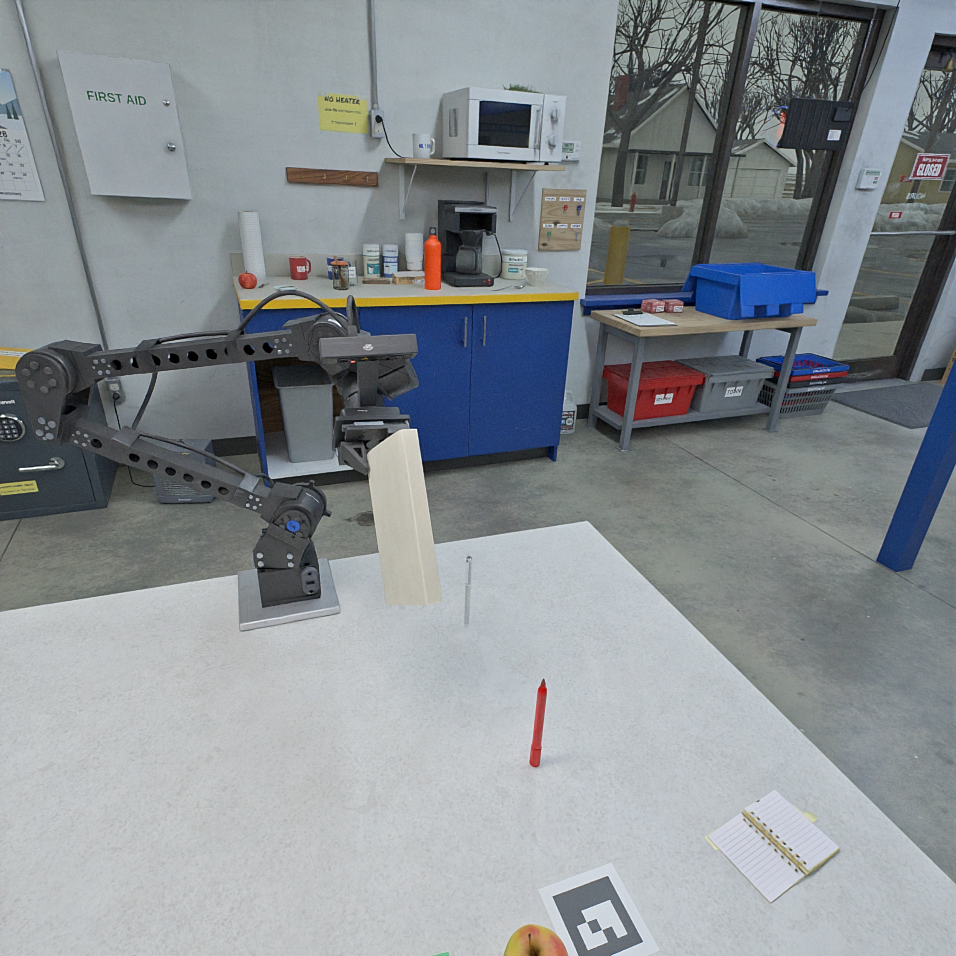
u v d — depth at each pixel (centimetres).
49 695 89.0
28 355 87.4
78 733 83.4
